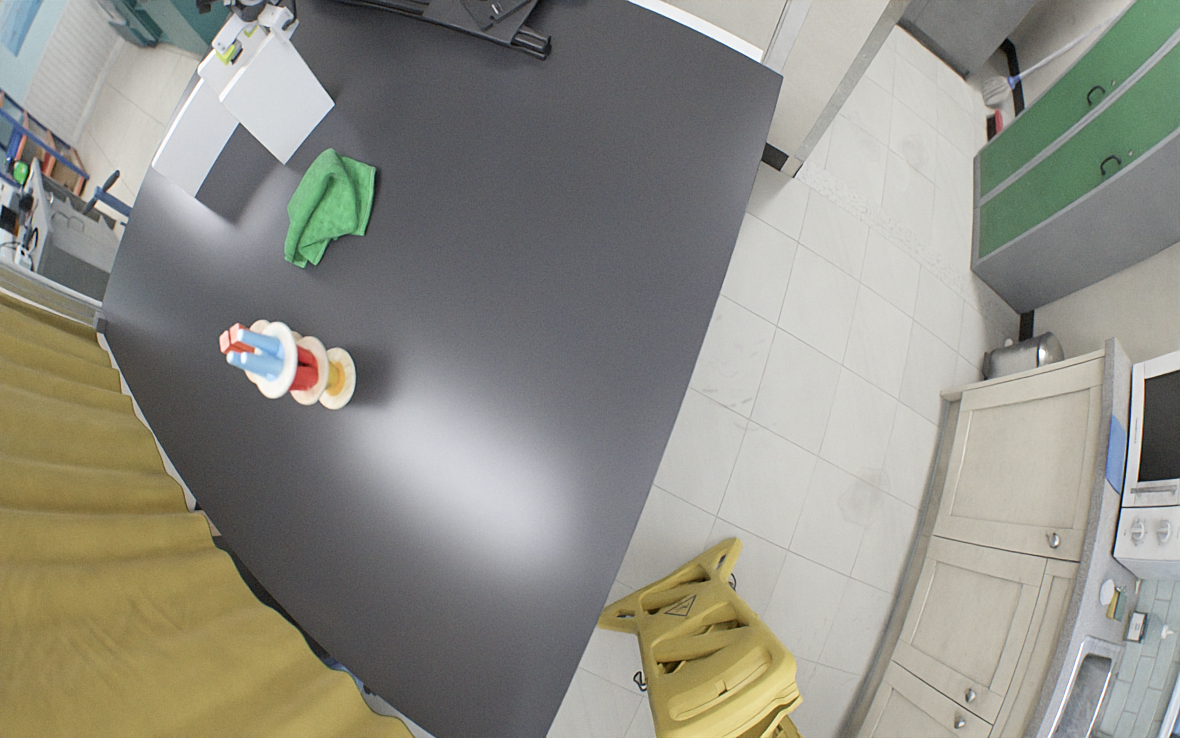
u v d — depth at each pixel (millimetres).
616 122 667
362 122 673
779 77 689
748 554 1381
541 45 660
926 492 1404
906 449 1436
